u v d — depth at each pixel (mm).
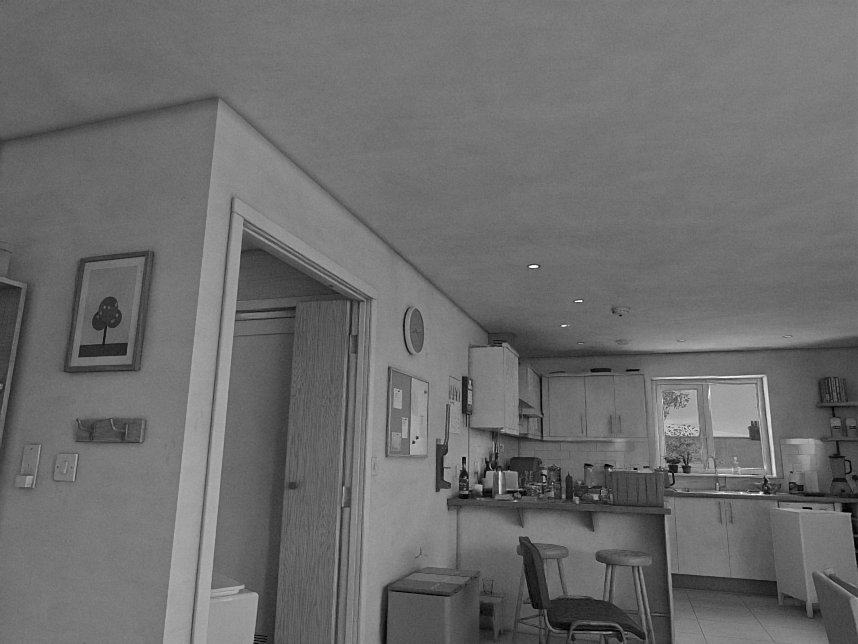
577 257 3633
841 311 4789
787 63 1833
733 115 2113
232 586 2657
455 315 4807
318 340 3193
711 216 2987
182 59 1871
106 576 1810
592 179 2618
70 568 1859
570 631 2686
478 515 4517
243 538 3272
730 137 2257
